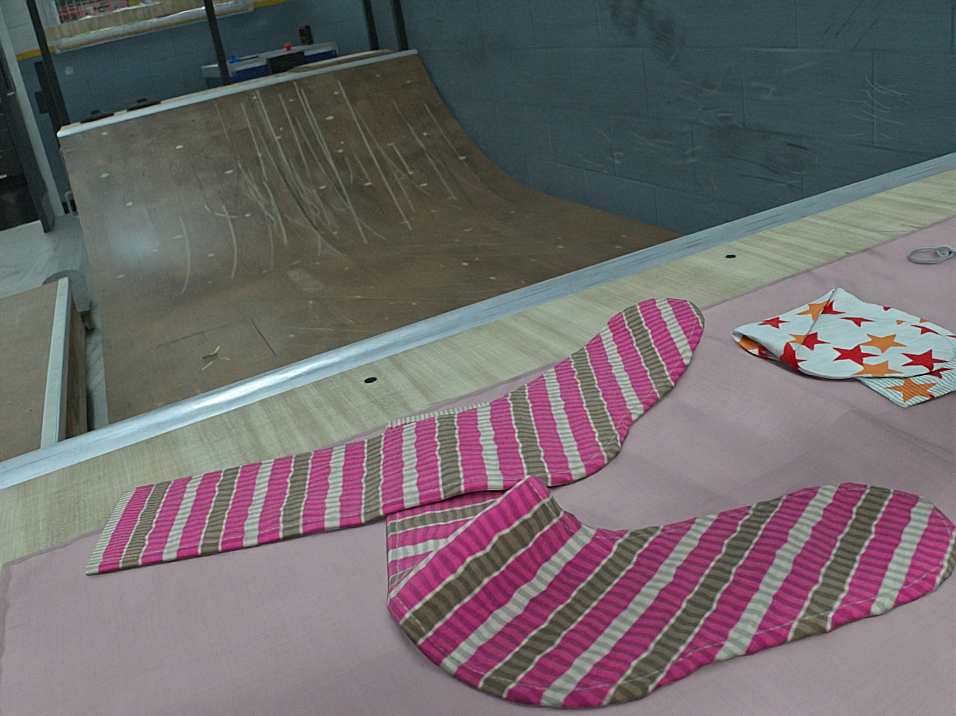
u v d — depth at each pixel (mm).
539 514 305
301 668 288
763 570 286
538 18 2997
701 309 525
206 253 3179
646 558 308
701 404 415
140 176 3481
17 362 1909
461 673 271
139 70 5661
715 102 2293
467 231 3027
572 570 306
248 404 505
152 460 456
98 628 323
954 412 367
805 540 297
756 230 656
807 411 375
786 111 2058
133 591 343
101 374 2587
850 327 455
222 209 3413
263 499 390
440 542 338
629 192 2846
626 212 2904
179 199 3435
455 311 578
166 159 3548
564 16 2837
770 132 2137
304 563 346
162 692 284
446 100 4012
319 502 378
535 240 2791
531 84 3210
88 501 423
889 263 547
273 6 5935
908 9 1629
